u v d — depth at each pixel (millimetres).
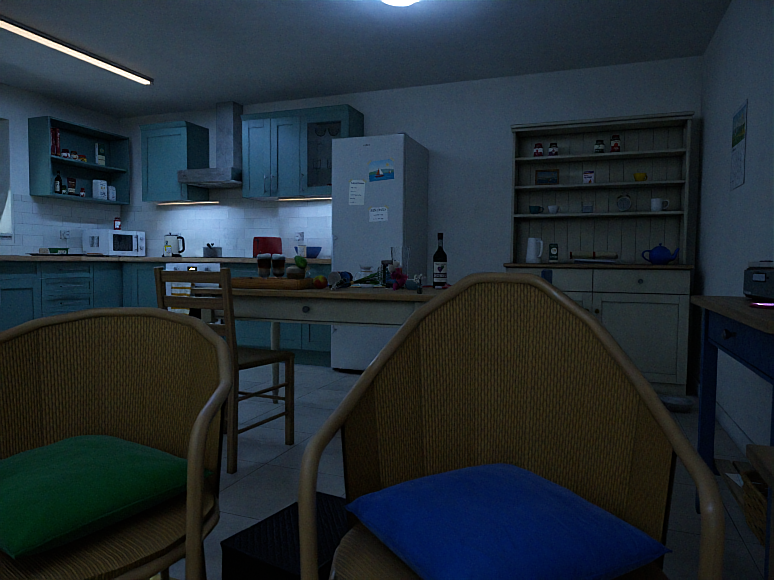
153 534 981
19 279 4323
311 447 842
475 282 1223
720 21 3396
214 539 1748
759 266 1725
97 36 3718
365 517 946
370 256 4201
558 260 4335
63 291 4685
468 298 1225
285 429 2650
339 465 2391
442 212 4682
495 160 4505
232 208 5424
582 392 1127
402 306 2442
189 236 5625
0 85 4714
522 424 1192
